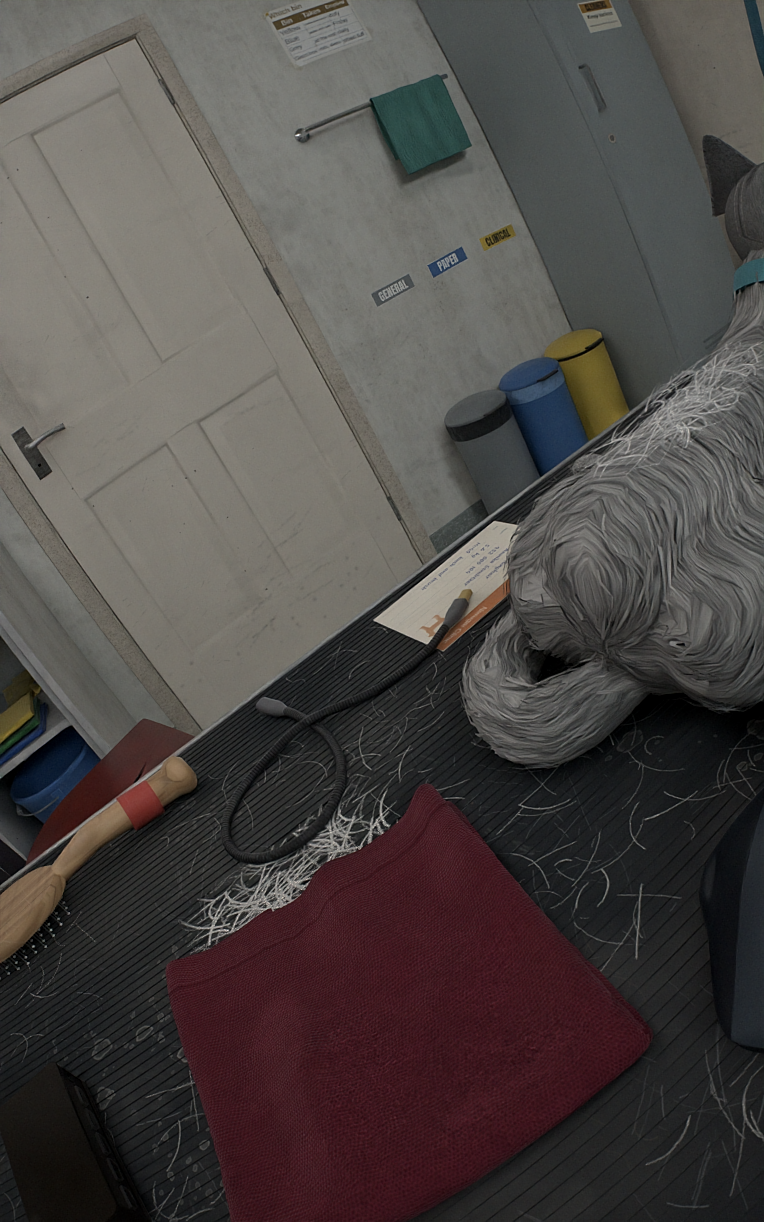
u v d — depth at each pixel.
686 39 1.728
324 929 0.357
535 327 2.419
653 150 1.884
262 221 1.931
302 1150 0.251
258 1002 0.334
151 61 1.652
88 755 1.608
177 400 1.967
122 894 0.472
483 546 0.638
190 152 1.785
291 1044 0.294
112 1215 0.237
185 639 2.162
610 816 0.344
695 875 0.294
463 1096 0.248
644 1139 0.212
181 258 1.867
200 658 2.186
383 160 2.032
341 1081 0.268
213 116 1.778
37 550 1.889
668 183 1.936
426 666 0.532
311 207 1.980
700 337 2.130
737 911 0.236
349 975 0.323
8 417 1.767
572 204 2.058
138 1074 0.333
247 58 1.764
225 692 2.249
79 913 0.475
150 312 1.871
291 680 0.608
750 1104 0.202
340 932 0.346
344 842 0.421
